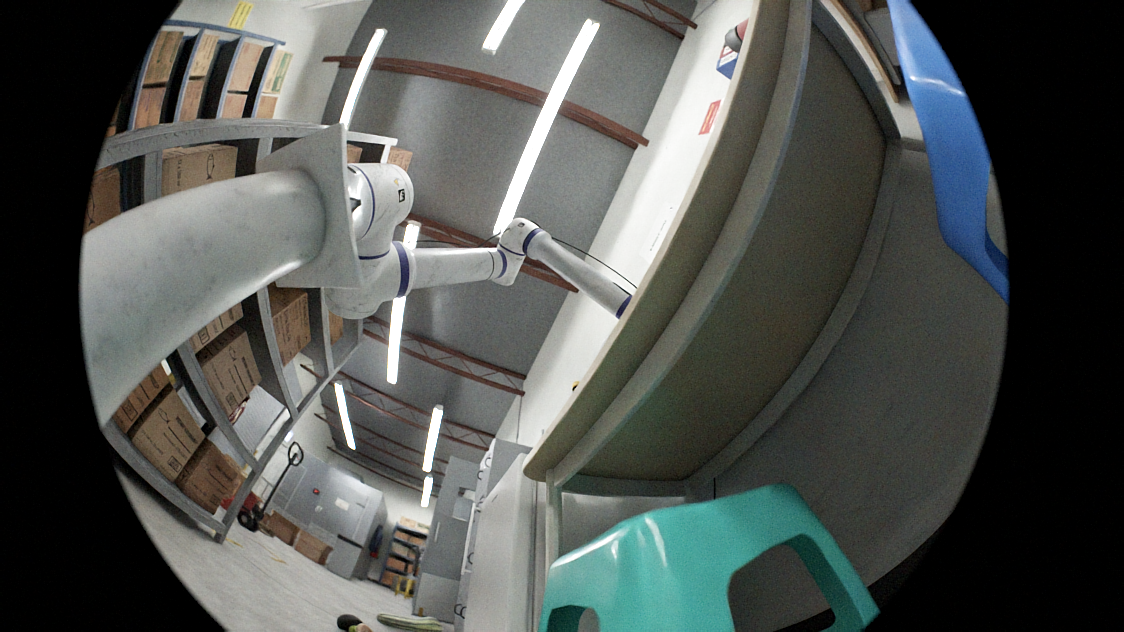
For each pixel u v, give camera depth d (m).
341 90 2.305
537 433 2.512
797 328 0.404
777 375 0.457
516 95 2.505
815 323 0.401
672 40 2.110
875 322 0.290
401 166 1.513
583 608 0.194
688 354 0.420
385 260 0.543
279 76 1.100
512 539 0.466
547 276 3.012
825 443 0.323
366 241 0.460
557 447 0.525
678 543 0.123
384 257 0.531
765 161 0.255
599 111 2.603
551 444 0.520
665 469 0.591
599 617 0.096
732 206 0.316
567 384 2.291
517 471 0.667
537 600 0.321
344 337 3.932
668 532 0.135
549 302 3.588
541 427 2.474
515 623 0.252
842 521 0.152
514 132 2.724
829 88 0.196
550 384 2.769
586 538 0.513
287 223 0.215
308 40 1.323
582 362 2.164
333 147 0.248
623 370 0.432
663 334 0.395
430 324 3.759
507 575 0.378
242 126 0.306
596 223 3.155
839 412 0.322
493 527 0.632
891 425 0.159
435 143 2.750
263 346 0.768
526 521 0.521
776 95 0.226
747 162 0.287
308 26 1.158
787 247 0.335
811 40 0.158
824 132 0.240
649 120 2.585
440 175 2.915
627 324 0.395
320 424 4.819
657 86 2.420
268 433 2.705
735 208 0.307
